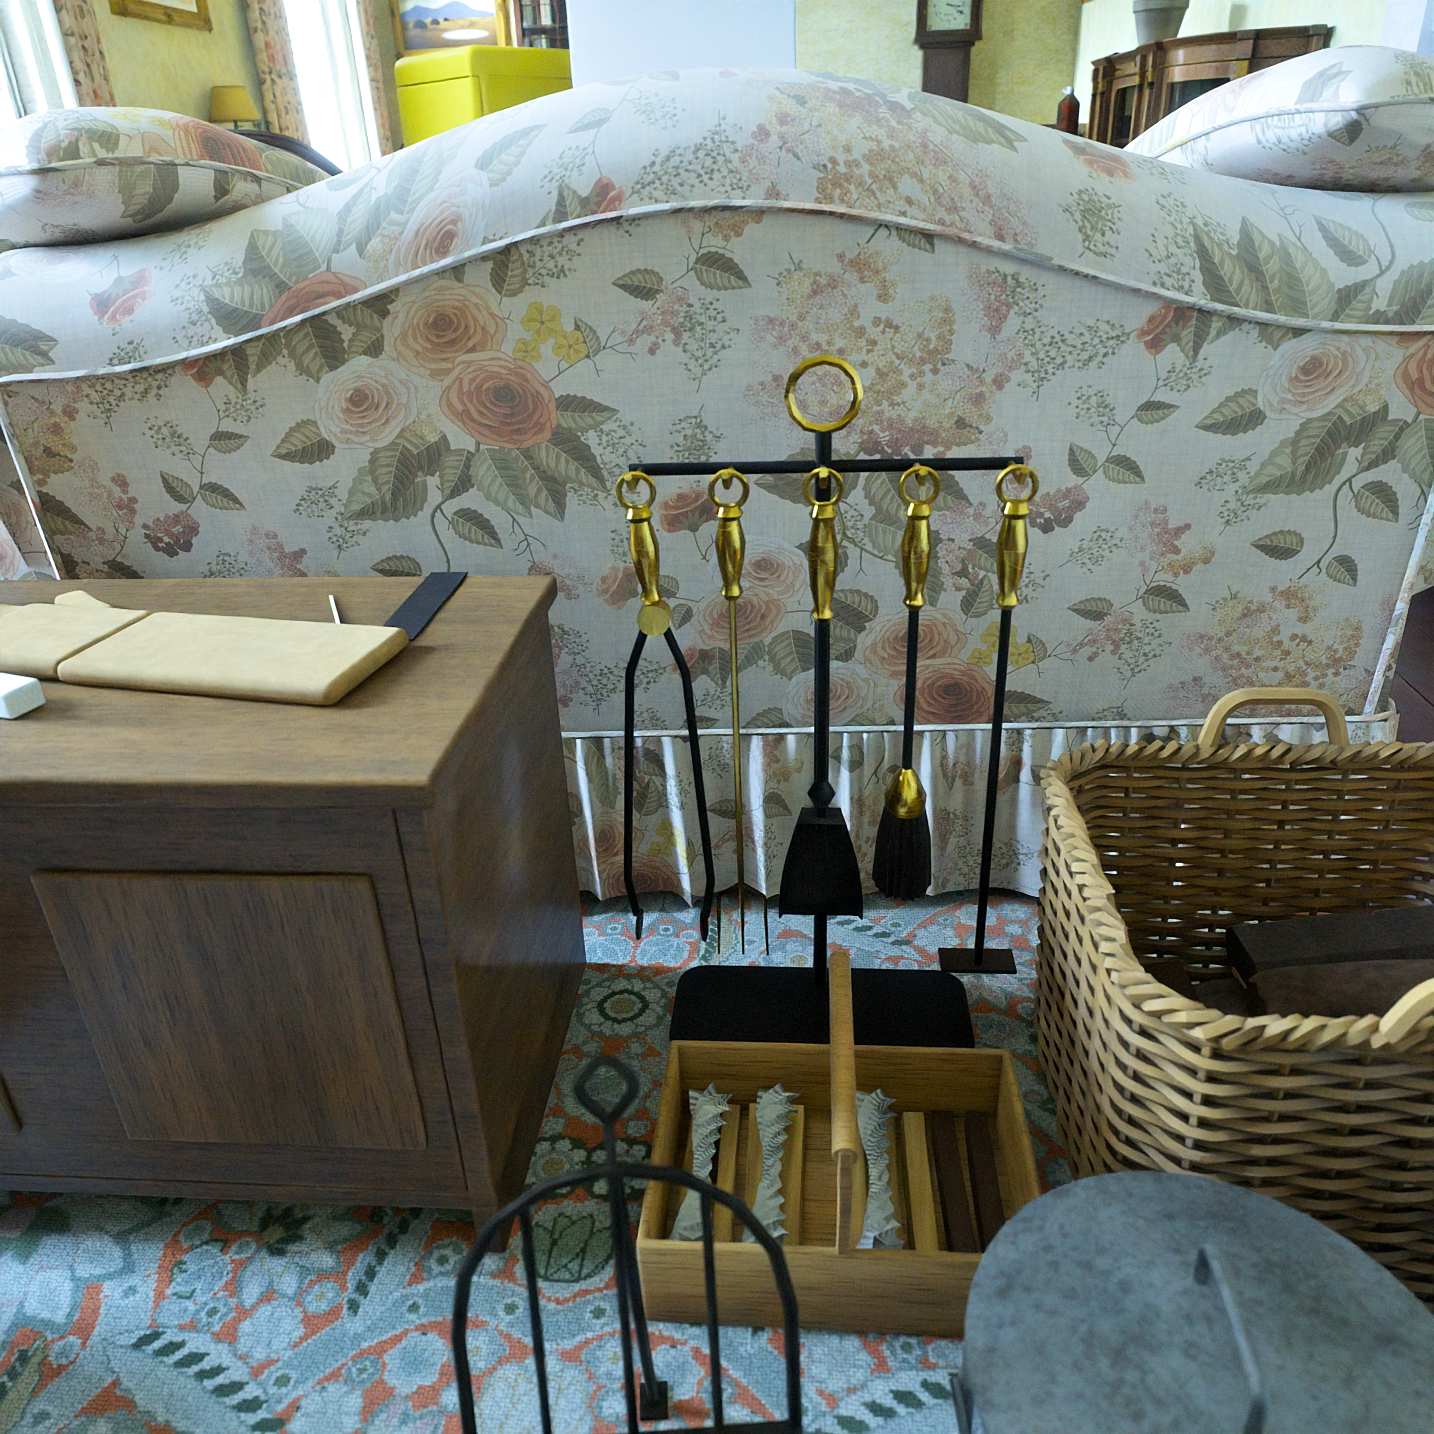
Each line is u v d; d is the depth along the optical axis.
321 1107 0.845
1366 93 0.911
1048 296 1.010
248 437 1.090
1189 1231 0.620
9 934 0.800
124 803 0.723
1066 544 1.123
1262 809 1.036
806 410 1.064
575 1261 0.905
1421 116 0.942
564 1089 1.073
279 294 1.022
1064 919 0.937
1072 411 1.058
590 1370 0.824
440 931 0.768
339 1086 0.834
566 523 1.125
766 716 1.239
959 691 1.216
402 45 8.503
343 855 0.745
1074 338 1.026
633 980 1.211
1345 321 1.008
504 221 0.990
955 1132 0.975
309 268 1.013
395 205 0.995
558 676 1.217
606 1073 1.090
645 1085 1.074
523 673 0.965
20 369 1.059
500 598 0.984
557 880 1.095
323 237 1.007
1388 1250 0.790
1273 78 0.996
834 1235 0.909
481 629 0.921
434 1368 0.829
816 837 1.061
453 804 0.778
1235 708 1.004
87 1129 0.886
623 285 1.016
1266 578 1.138
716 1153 0.988
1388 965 0.916
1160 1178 0.665
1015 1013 1.143
